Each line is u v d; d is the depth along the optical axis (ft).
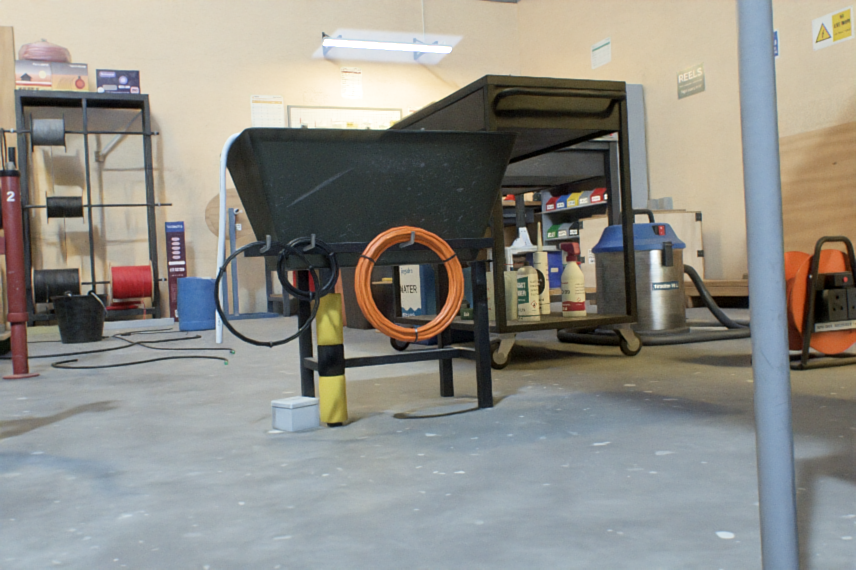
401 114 25.701
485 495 3.478
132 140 22.798
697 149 19.761
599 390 6.230
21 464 4.597
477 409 5.653
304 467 4.169
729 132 18.760
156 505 3.586
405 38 25.901
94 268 21.091
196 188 23.431
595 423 4.938
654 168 21.279
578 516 3.120
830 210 16.110
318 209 5.193
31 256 21.538
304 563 2.756
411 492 3.586
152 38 23.033
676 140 20.441
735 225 18.731
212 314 17.315
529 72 26.909
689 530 2.893
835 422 4.610
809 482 3.424
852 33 15.659
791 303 6.787
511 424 5.042
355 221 5.308
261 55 24.181
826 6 16.177
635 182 21.278
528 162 12.800
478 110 7.932
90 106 22.128
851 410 4.936
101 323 15.411
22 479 4.222
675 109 20.418
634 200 21.259
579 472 3.785
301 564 2.748
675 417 4.998
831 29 16.089
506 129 8.142
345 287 15.536
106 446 4.999
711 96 19.236
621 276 9.988
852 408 4.998
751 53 1.921
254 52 24.104
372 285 14.815
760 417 1.941
